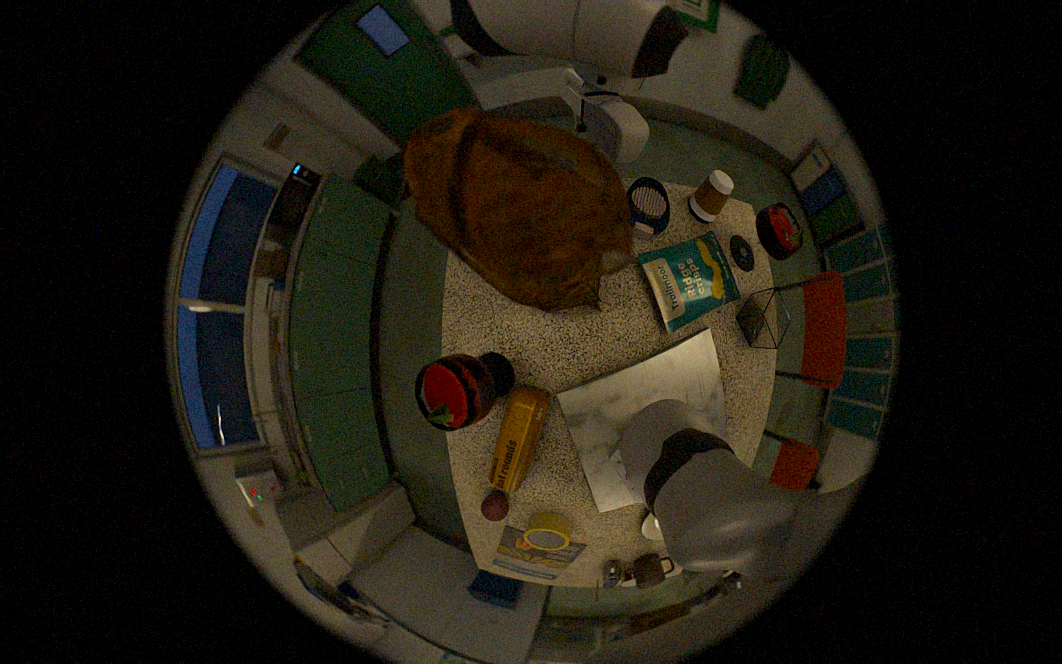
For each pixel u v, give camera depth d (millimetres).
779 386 612
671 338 272
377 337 1386
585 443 278
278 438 441
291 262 538
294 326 601
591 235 86
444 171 82
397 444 1306
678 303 244
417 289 1309
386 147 1198
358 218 1010
